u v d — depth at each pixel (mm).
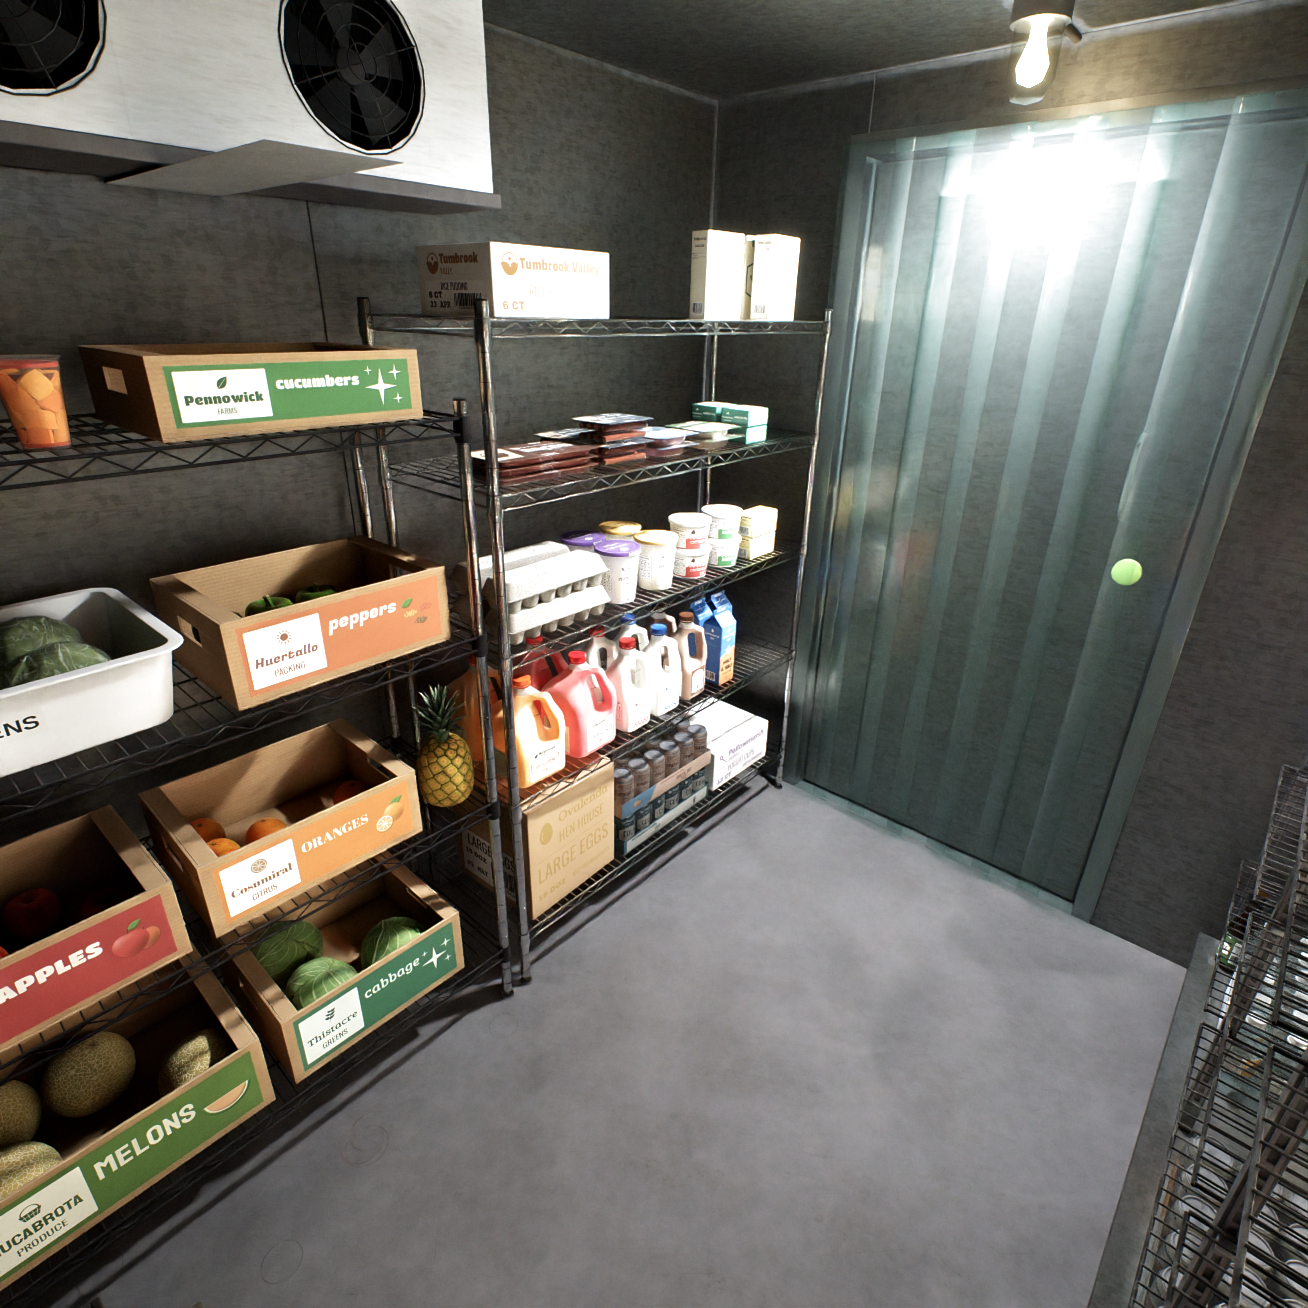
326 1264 1362
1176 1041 1616
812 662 2588
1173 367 1708
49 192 1183
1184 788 1901
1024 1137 1600
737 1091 1680
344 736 1603
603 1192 1483
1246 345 1614
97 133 1013
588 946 2053
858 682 2512
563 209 1901
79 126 998
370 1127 1590
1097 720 2041
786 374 2303
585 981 1946
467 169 1414
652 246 2160
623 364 2207
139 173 1124
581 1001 1890
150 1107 1275
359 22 1322
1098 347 1792
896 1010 1885
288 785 1621
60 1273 1341
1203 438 1709
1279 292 1518
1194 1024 1656
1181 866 1960
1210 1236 799
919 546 2232
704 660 2178
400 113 1317
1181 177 1605
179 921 1224
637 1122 1612
